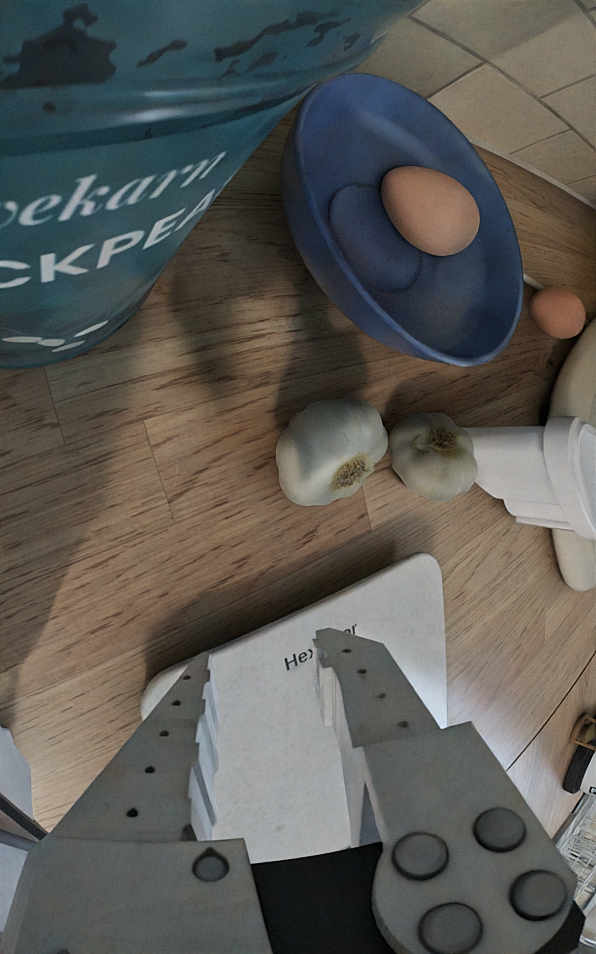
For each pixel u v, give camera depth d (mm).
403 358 220
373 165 178
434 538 244
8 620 129
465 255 207
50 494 137
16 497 130
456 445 195
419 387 228
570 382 292
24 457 131
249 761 167
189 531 166
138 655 157
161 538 160
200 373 163
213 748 78
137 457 153
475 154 171
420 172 158
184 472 163
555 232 335
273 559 187
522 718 354
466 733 51
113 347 144
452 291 206
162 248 83
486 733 314
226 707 159
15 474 129
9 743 98
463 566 262
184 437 162
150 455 155
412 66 161
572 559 313
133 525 154
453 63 156
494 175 273
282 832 181
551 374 320
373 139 169
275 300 178
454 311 204
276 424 183
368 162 176
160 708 77
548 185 335
